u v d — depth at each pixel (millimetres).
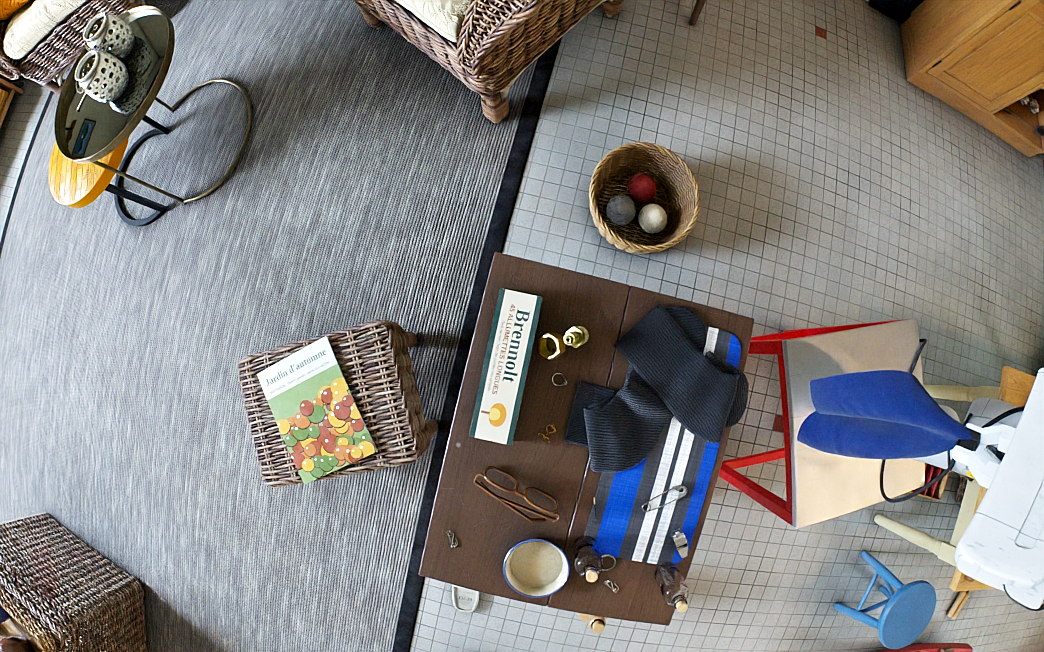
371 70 1322
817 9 1354
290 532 1213
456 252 1276
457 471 649
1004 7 794
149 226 1288
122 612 1047
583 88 1320
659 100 1317
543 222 1287
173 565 1197
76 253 1284
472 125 1305
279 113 1314
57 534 1175
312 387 945
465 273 1271
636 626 1197
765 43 1338
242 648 1176
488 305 667
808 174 1300
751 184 1297
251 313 1264
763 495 829
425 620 1199
